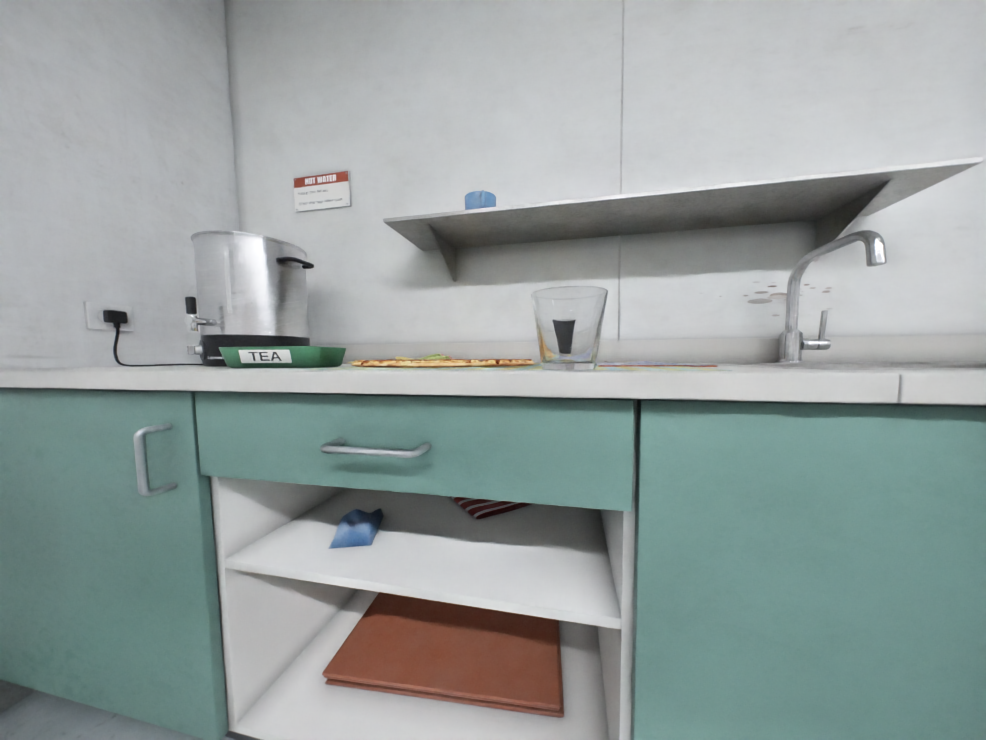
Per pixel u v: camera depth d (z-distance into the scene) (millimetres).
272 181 1097
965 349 741
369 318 1060
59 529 567
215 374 448
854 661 333
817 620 337
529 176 926
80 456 543
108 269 817
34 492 573
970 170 731
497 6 911
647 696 379
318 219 1072
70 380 507
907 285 769
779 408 331
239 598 547
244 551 544
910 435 310
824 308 805
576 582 464
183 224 975
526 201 933
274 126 1080
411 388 390
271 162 1092
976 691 314
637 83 854
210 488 517
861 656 331
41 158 713
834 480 325
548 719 547
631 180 873
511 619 724
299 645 670
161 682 542
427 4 950
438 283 1004
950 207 743
